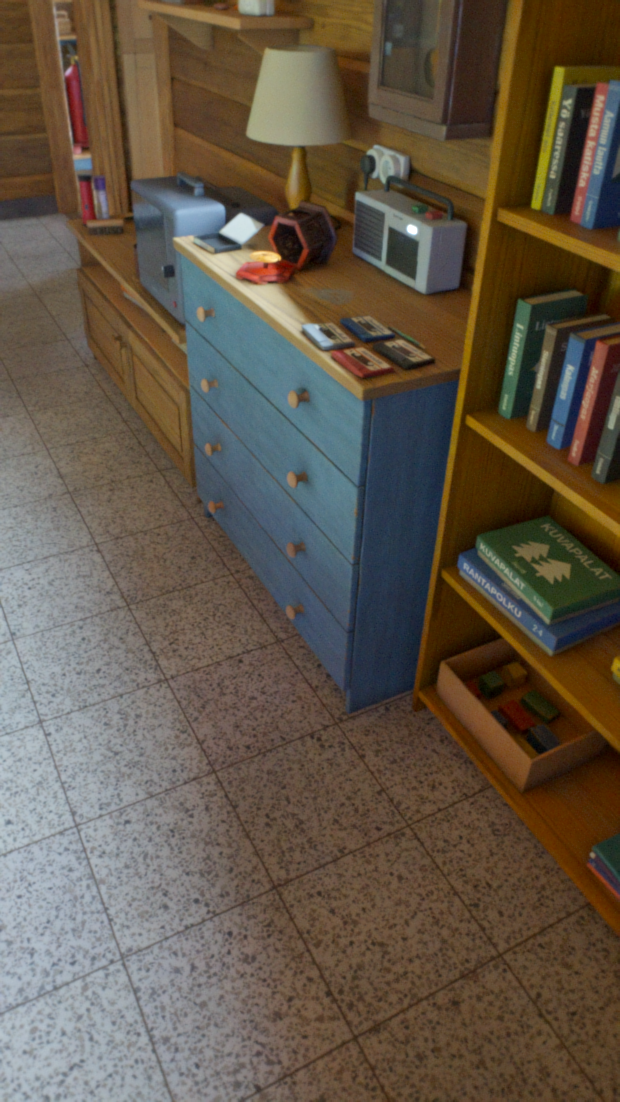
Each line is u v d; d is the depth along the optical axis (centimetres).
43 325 365.4
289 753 178.9
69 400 308.2
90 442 283.6
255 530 205.6
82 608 214.9
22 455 275.7
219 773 174.1
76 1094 124.6
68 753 177.2
